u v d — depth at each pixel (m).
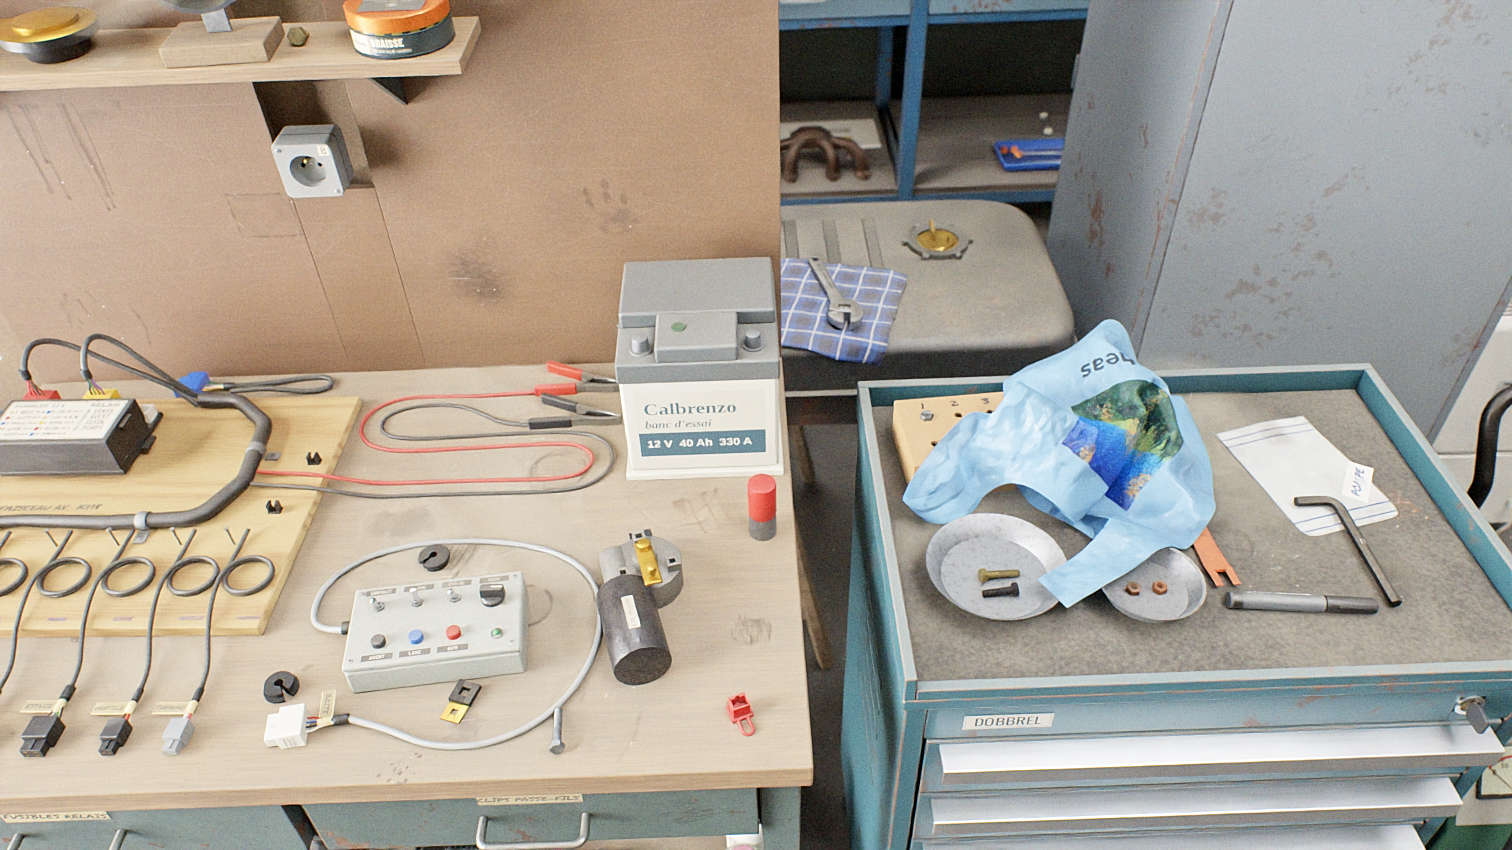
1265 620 1.042
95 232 1.287
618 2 1.121
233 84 1.170
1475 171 1.515
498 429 1.339
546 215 1.286
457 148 1.226
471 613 1.067
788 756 0.985
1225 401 1.287
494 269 1.335
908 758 1.061
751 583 1.141
